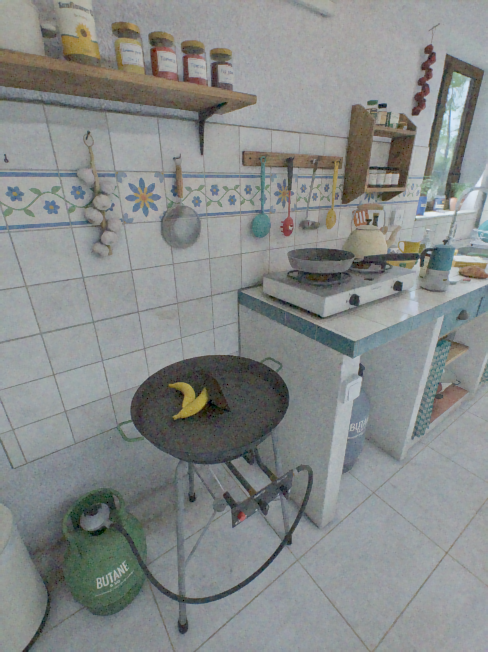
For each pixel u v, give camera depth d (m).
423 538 1.297
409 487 1.515
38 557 1.243
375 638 1.013
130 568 1.028
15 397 1.006
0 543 0.877
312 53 1.231
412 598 1.111
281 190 1.348
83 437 1.190
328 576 1.174
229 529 1.338
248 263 1.374
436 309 1.199
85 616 1.071
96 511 1.004
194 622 1.054
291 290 1.154
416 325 1.142
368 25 1.343
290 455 1.377
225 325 1.415
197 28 0.973
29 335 0.973
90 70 0.692
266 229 1.298
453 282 1.460
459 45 1.860
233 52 1.059
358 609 1.082
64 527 0.968
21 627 0.958
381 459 1.671
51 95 0.828
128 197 1.006
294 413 1.273
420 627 1.037
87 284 1.020
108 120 0.908
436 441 1.784
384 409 1.652
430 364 1.441
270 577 1.173
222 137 1.121
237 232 1.289
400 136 1.592
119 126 0.929
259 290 1.386
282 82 1.199
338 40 1.281
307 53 1.219
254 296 1.312
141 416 0.922
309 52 1.223
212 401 0.906
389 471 1.601
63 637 1.022
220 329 1.404
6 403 0.997
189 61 0.858
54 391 1.071
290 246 1.487
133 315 1.146
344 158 1.502
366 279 1.198
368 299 1.176
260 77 1.142
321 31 1.224
